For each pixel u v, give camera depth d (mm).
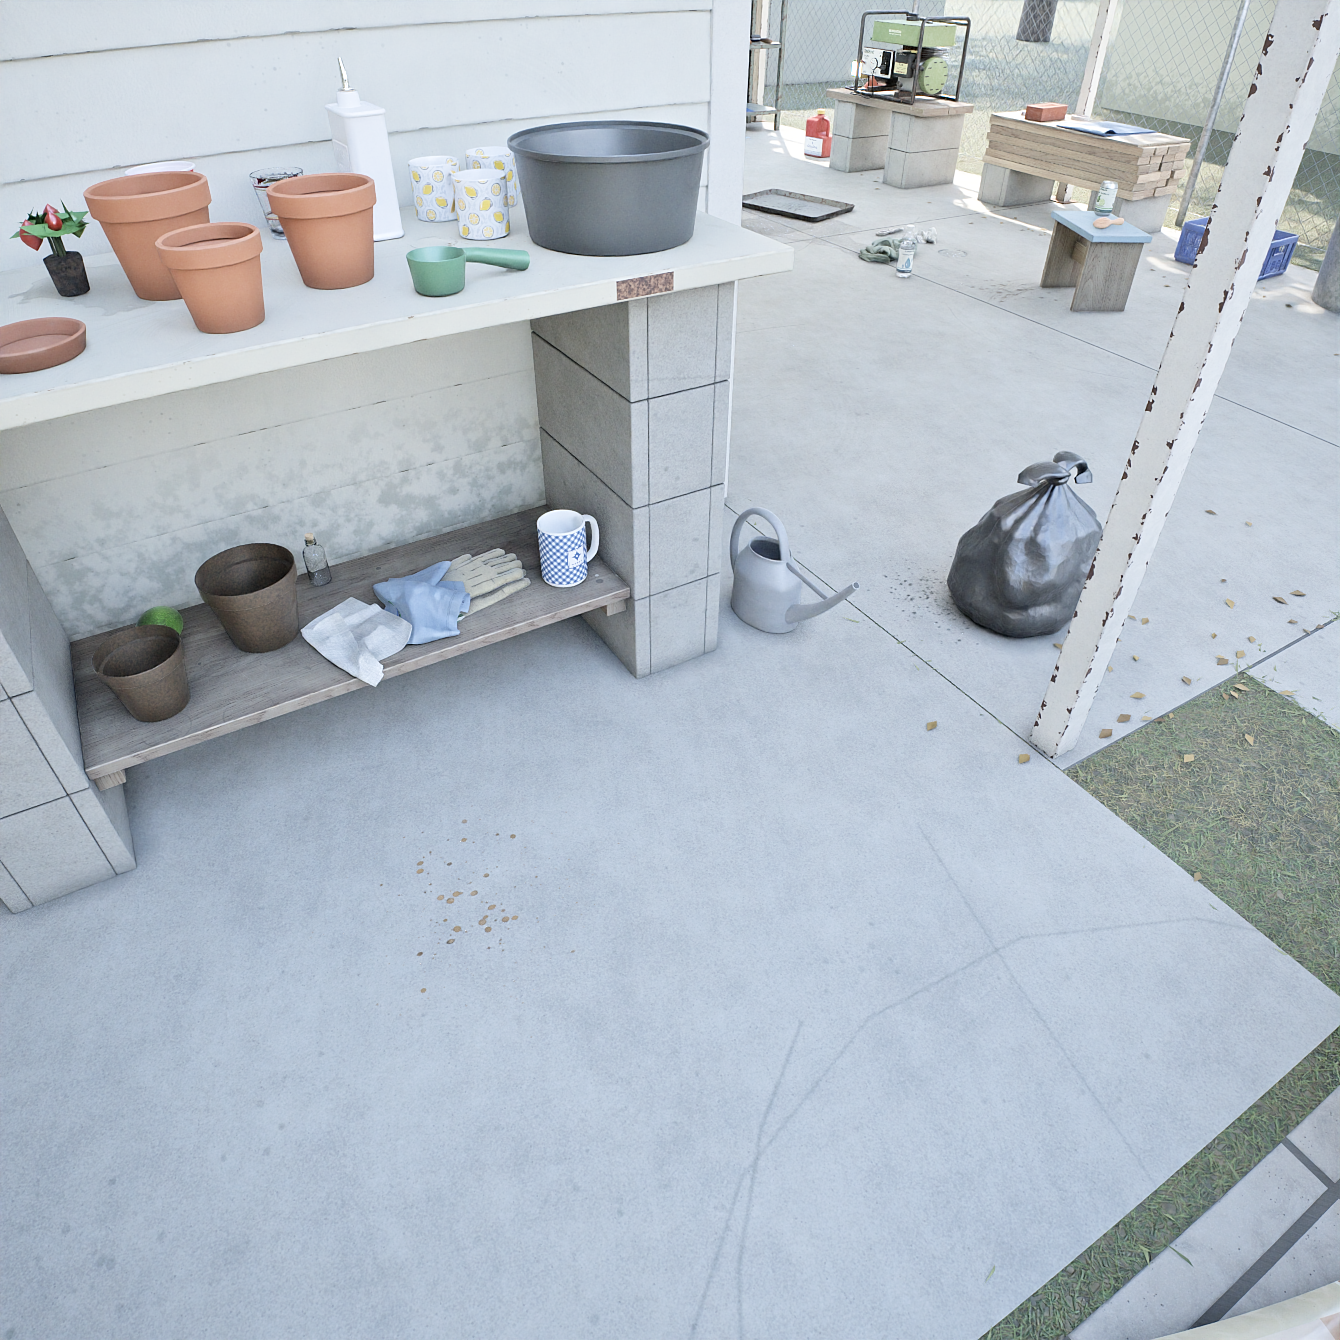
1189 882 1417
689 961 1318
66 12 1181
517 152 1233
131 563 1659
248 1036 1225
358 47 1386
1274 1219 1036
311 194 1190
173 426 1562
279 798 1561
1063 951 1325
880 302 3556
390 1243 1029
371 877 1433
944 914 1378
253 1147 1111
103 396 972
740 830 1507
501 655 1861
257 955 1323
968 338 3256
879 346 3187
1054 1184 1075
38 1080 1170
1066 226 3574
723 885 1422
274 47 1331
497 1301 984
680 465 1552
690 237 1344
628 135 1403
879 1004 1264
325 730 1692
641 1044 1220
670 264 1253
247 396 1599
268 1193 1069
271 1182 1079
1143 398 2861
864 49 5025
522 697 1762
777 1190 1075
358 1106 1153
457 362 1764
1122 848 1472
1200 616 1961
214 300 1025
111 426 1511
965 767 1615
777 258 1315
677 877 1434
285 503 1751
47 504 1528
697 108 1720
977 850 1472
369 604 1636
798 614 1850
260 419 1632
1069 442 2611
